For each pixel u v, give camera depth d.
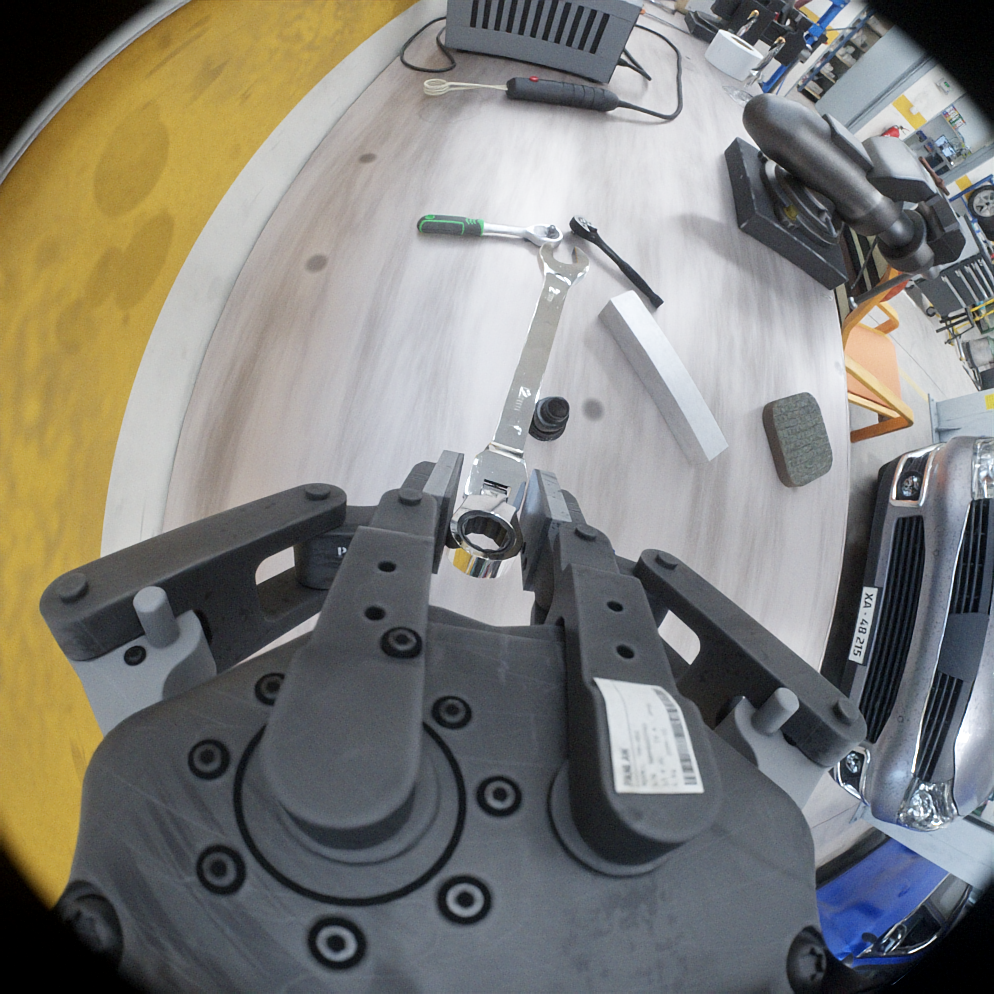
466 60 0.377
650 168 0.413
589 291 0.380
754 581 0.400
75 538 0.181
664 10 0.525
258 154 0.251
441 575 0.342
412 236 0.351
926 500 0.850
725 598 0.068
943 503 0.754
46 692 0.131
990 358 1.882
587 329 0.377
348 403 0.335
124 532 0.244
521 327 0.365
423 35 0.368
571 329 0.374
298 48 0.186
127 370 0.212
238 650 0.053
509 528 0.112
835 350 0.455
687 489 0.387
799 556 0.416
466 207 0.362
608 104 0.384
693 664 0.063
